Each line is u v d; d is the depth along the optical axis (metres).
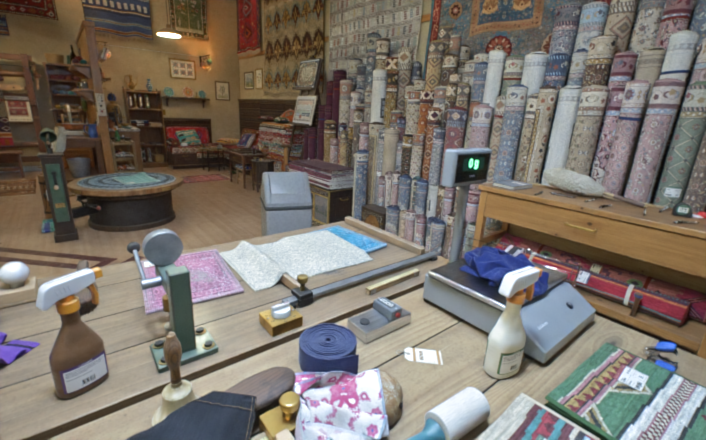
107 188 3.492
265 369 0.704
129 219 3.681
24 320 0.852
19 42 5.879
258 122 7.673
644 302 1.773
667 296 1.745
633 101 1.977
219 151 7.660
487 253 0.932
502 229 2.619
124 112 7.020
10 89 5.731
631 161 2.221
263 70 7.249
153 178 3.994
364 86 4.668
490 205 2.272
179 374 0.566
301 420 0.538
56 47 6.172
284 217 2.605
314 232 1.504
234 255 1.266
